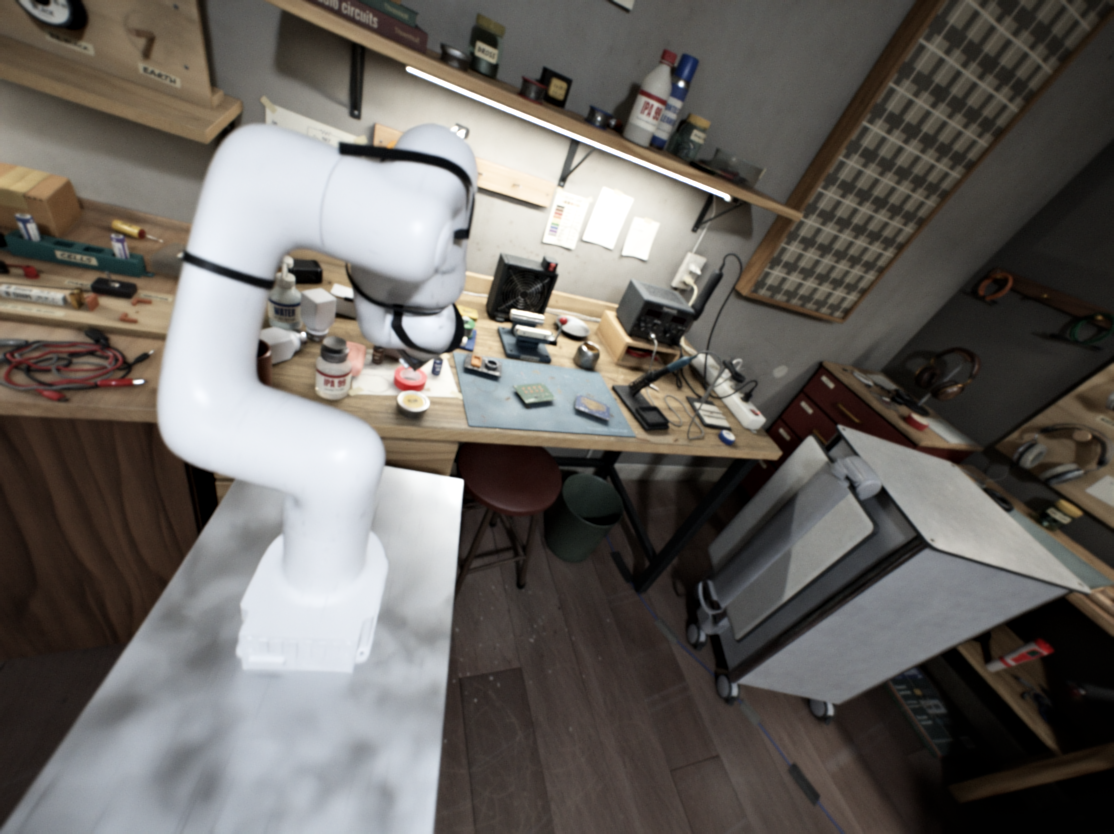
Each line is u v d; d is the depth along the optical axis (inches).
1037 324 68.60
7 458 26.61
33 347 26.48
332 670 19.05
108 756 15.43
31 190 33.17
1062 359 66.15
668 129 43.20
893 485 45.89
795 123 50.31
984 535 44.42
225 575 20.42
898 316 77.53
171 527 33.26
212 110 32.29
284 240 13.69
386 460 34.73
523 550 58.42
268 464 13.86
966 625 48.34
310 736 17.31
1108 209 64.20
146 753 15.71
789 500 51.19
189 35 29.89
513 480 48.92
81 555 32.74
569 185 47.99
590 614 62.20
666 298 49.78
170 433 13.54
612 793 47.35
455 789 43.14
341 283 43.72
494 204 47.19
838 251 60.92
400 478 27.91
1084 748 55.61
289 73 36.37
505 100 33.25
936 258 70.65
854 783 57.69
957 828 58.53
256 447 13.72
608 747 50.44
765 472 88.22
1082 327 64.89
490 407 37.09
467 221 17.36
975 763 66.63
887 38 47.34
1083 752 52.30
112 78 29.81
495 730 47.82
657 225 53.82
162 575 36.32
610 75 42.37
